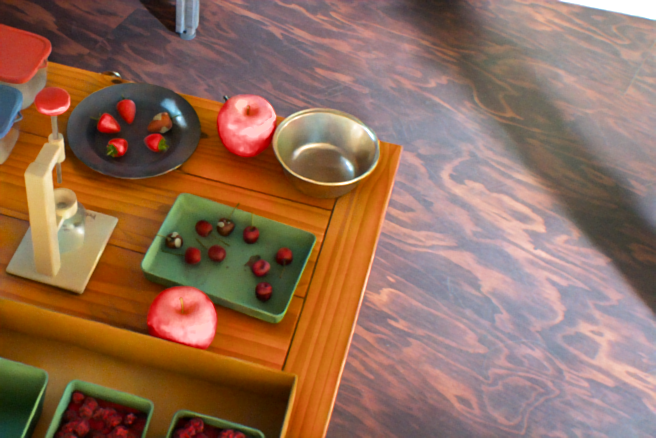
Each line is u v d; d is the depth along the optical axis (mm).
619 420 2146
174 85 2825
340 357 1371
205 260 1474
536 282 2378
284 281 1449
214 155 1613
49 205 1349
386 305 2342
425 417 2156
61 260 1469
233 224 1498
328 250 1488
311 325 1405
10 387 1315
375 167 1593
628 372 2220
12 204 1553
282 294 1434
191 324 1314
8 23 3005
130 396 1253
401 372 2228
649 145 2656
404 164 2624
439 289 2369
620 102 2760
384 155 1609
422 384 2208
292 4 3046
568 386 2200
